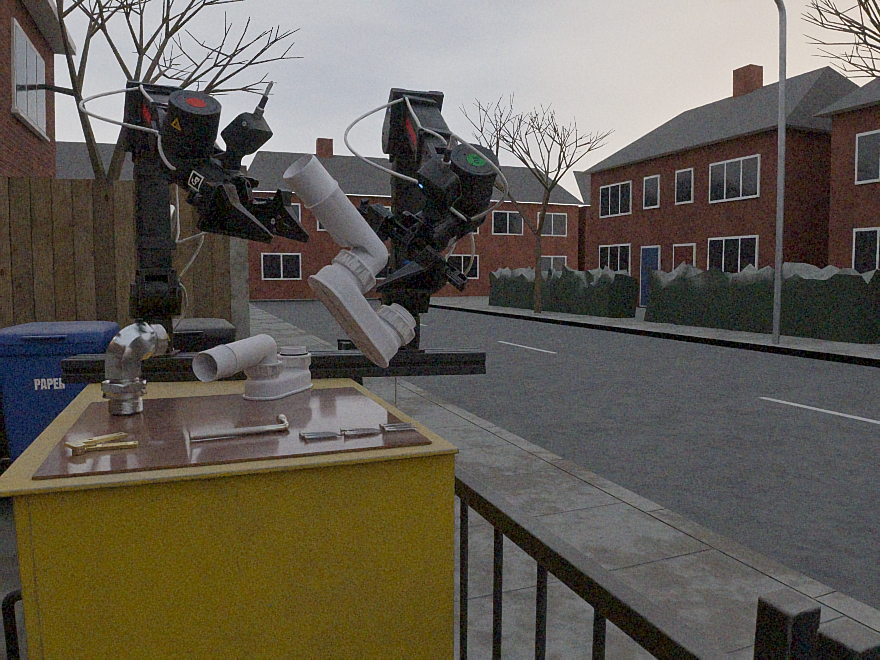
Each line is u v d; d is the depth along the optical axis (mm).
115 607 567
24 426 2753
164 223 1059
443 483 673
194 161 780
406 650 673
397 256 1103
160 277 1068
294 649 630
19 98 8237
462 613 897
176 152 772
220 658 604
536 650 694
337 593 641
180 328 2915
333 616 641
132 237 3387
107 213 3336
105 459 603
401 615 668
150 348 810
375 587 655
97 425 741
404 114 1005
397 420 775
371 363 1130
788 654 378
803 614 379
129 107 1007
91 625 561
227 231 736
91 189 3297
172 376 1073
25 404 2742
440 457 670
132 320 3420
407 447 667
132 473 572
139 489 568
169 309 1084
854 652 336
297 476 618
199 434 675
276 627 622
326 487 629
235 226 743
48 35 9776
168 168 786
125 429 723
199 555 591
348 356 1115
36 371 2736
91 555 557
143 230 1042
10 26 7927
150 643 580
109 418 778
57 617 550
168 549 580
